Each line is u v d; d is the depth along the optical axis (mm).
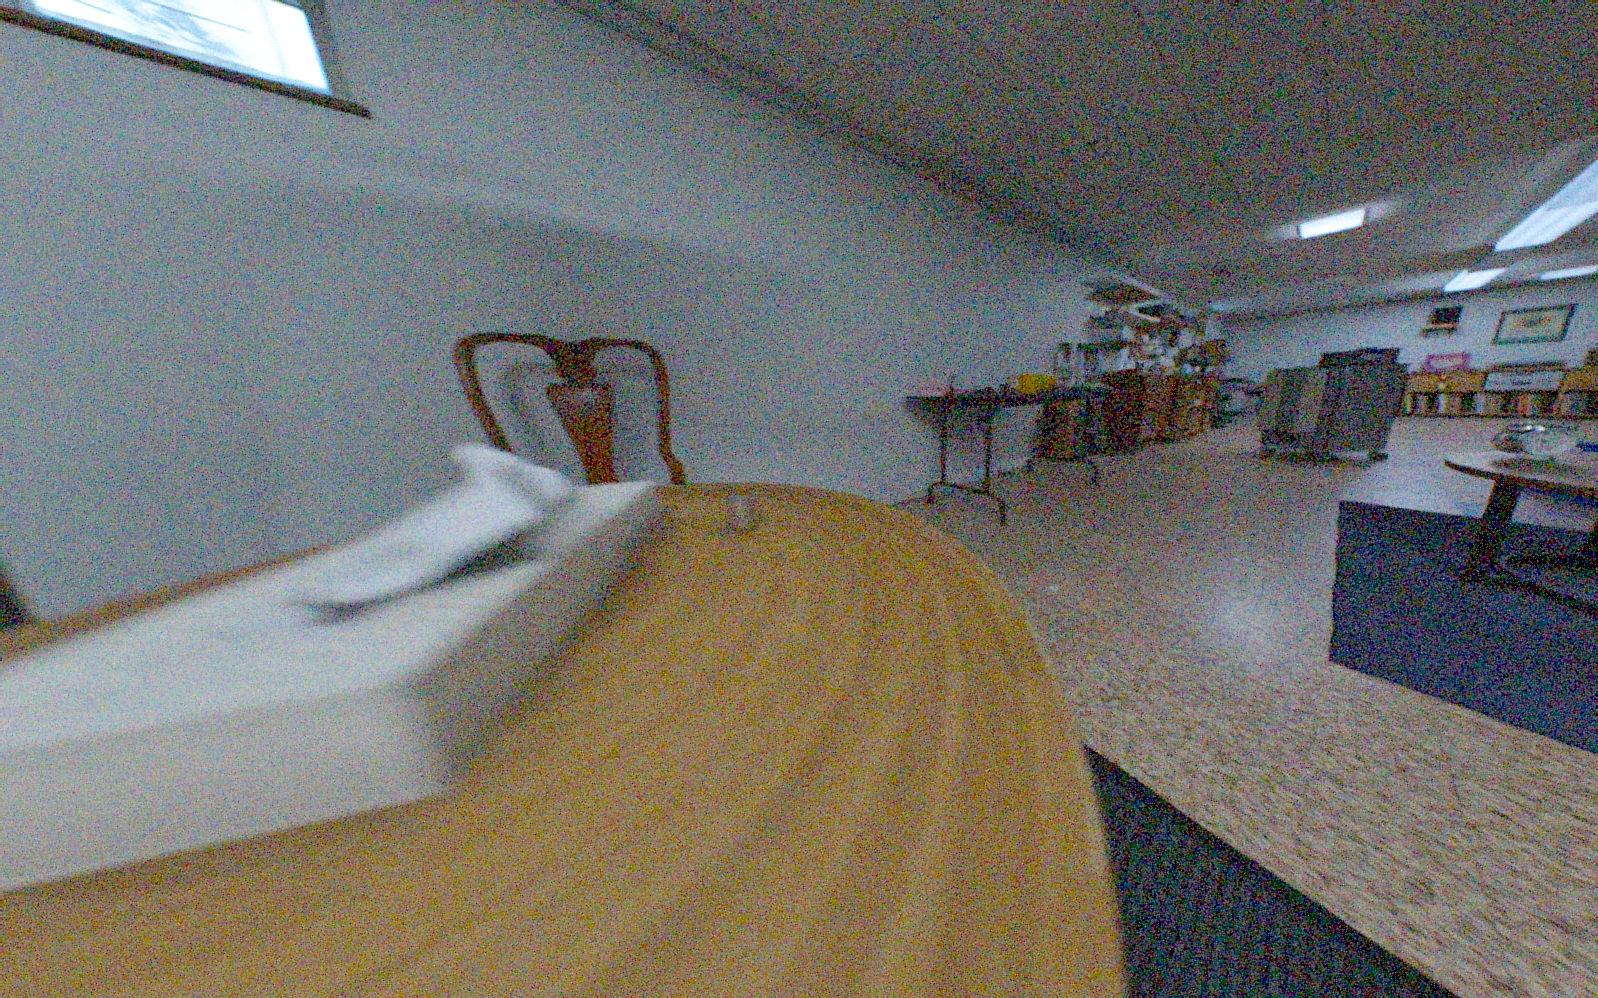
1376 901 406
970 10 1008
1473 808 490
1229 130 1527
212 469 724
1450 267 3628
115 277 641
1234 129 1522
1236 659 764
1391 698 660
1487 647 768
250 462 749
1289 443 2641
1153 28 1076
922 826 90
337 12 733
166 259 666
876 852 85
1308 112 1438
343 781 95
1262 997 343
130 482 676
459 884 82
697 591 202
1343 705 649
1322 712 637
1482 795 505
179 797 87
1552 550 1170
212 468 724
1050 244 2500
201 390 705
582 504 247
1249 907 402
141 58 627
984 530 1501
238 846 90
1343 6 1030
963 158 1654
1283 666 742
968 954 69
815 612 179
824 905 77
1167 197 2065
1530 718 609
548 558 163
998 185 1885
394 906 79
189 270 680
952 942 71
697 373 1246
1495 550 973
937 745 110
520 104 904
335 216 767
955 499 1935
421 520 134
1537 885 415
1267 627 859
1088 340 3094
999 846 85
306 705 89
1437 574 1053
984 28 1059
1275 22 1070
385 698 93
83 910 80
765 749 111
